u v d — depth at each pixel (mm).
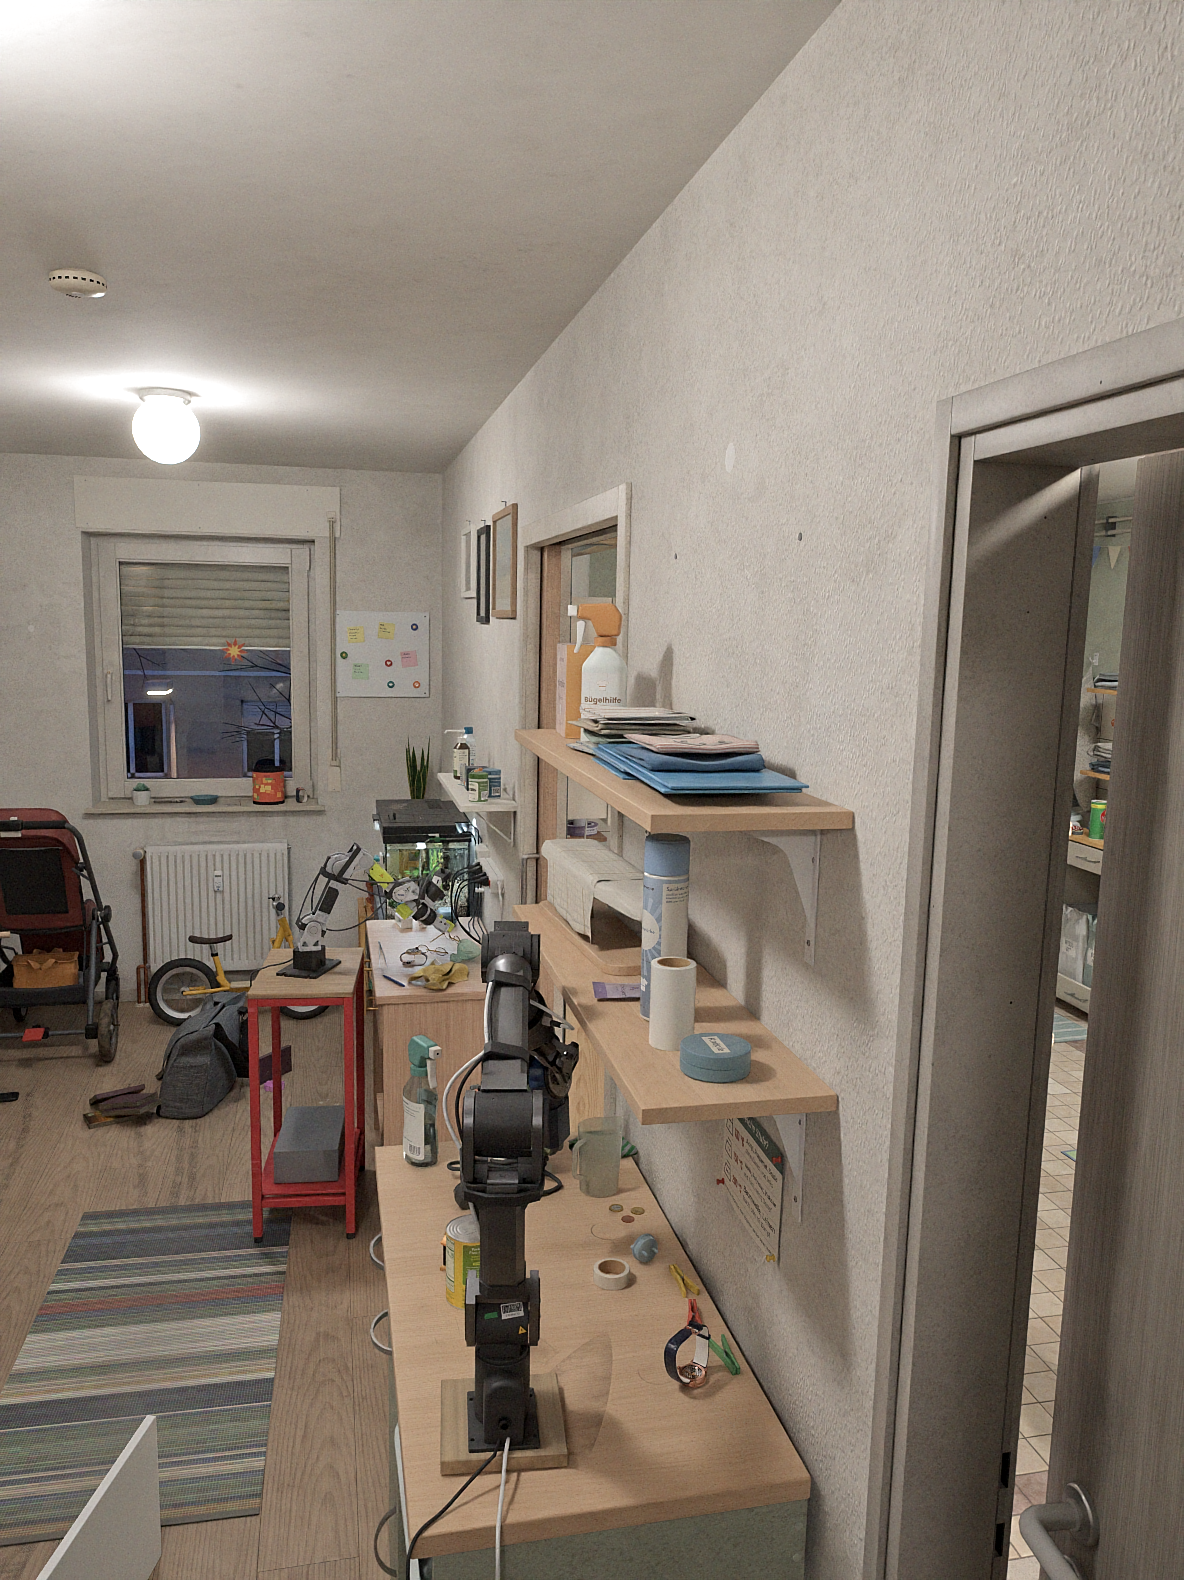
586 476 2455
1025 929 1070
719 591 1634
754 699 1505
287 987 3360
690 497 1758
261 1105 4376
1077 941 5642
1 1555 2279
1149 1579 1019
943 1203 1095
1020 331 922
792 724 1383
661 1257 1756
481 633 4147
